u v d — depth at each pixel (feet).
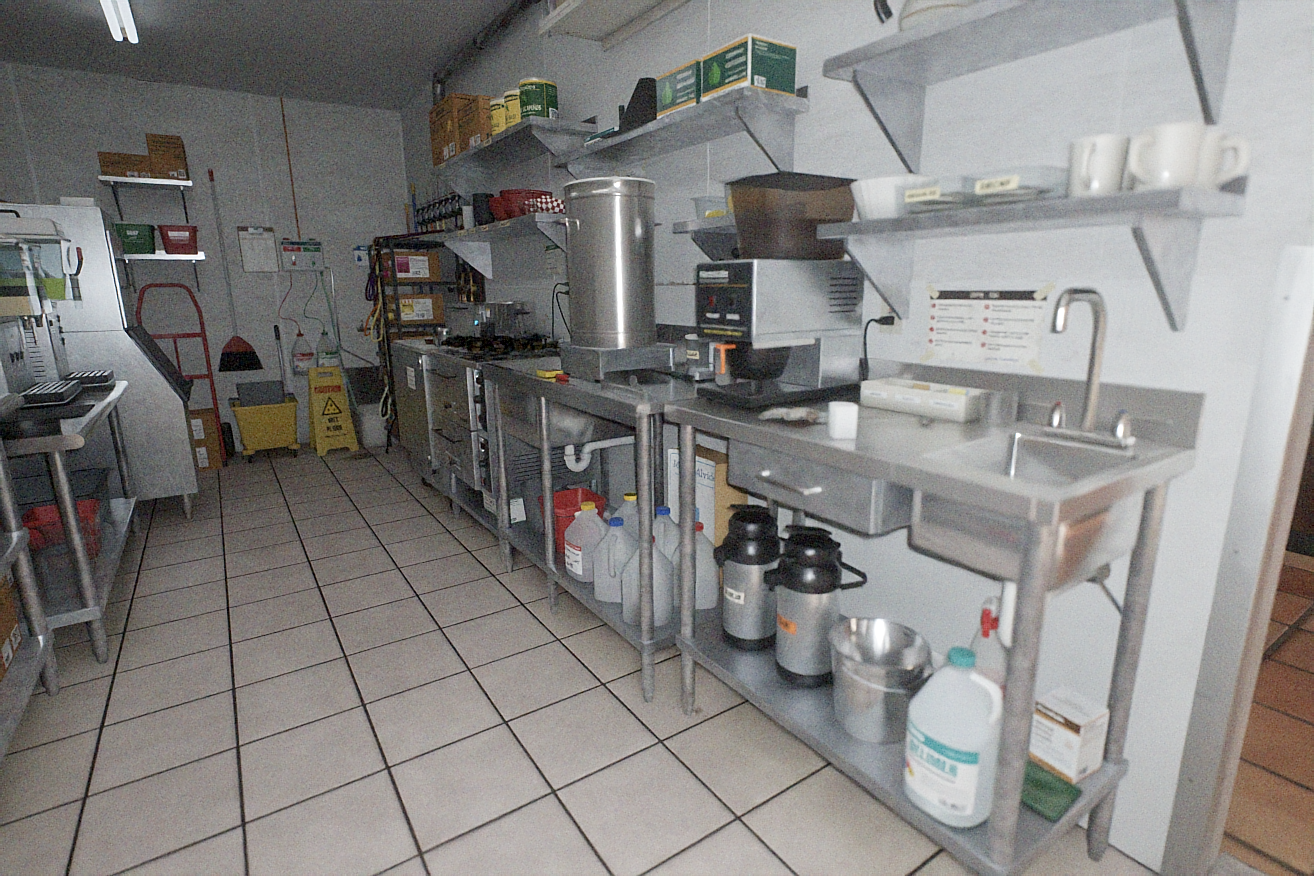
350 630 7.571
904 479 3.566
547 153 10.217
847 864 4.448
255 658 7.017
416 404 11.236
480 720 5.970
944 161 4.904
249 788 5.190
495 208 10.140
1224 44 3.437
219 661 6.969
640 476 5.679
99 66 13.005
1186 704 4.076
